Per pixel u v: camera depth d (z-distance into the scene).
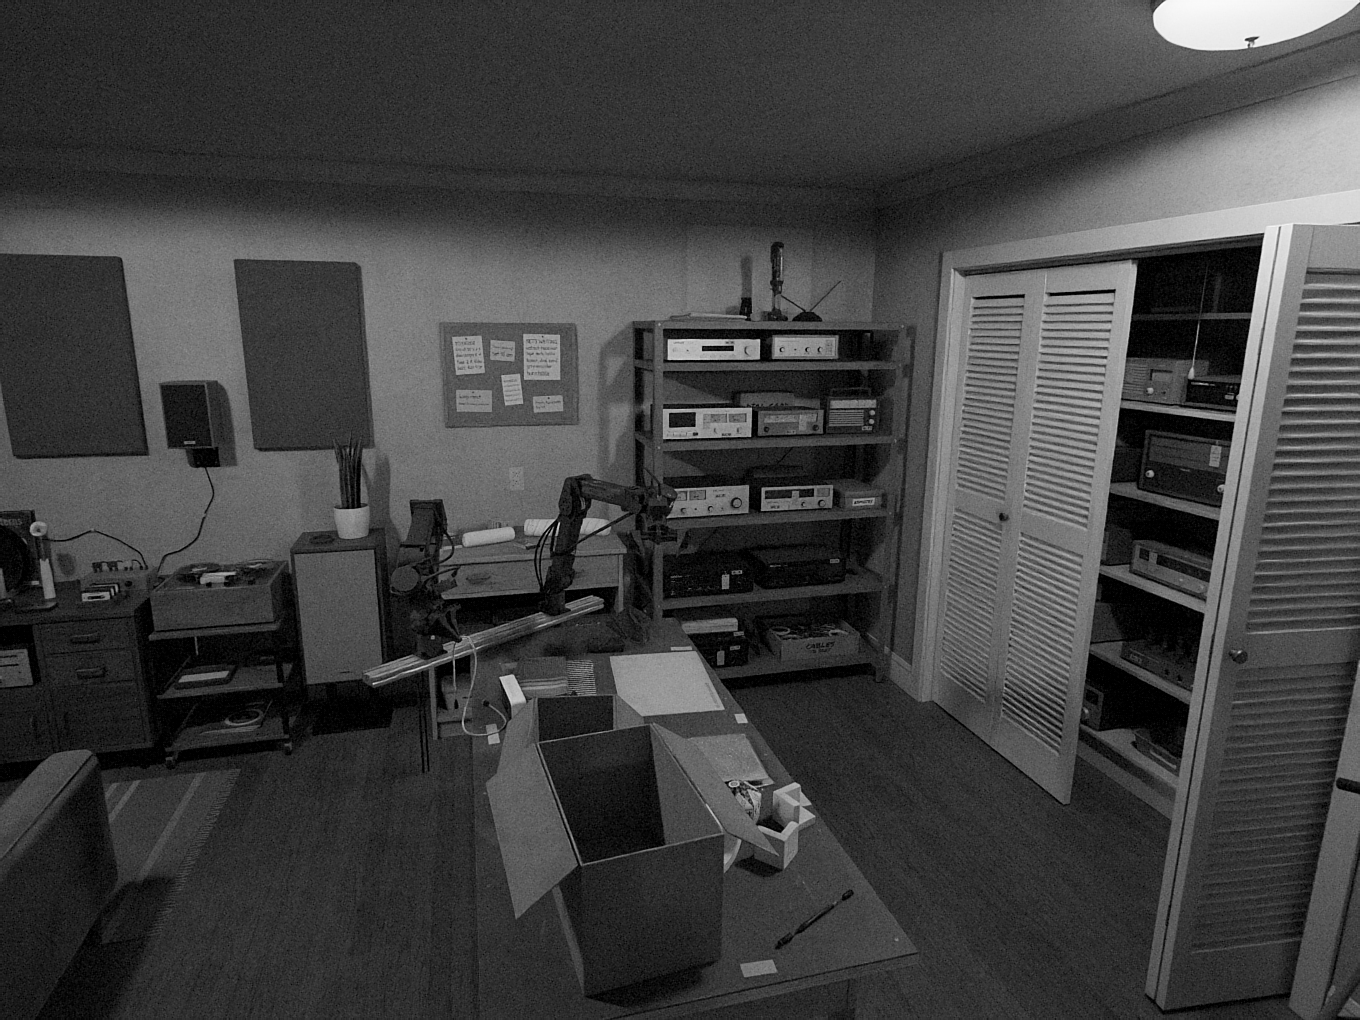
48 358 3.203
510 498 3.844
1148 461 2.981
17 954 1.811
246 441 3.494
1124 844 2.789
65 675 3.030
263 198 3.317
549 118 2.596
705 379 3.968
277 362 3.418
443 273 3.555
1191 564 2.820
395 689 3.880
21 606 3.067
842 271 4.033
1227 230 2.181
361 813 2.940
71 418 3.267
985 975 2.221
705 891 1.137
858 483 4.028
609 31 1.826
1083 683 2.896
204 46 1.940
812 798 3.050
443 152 3.117
